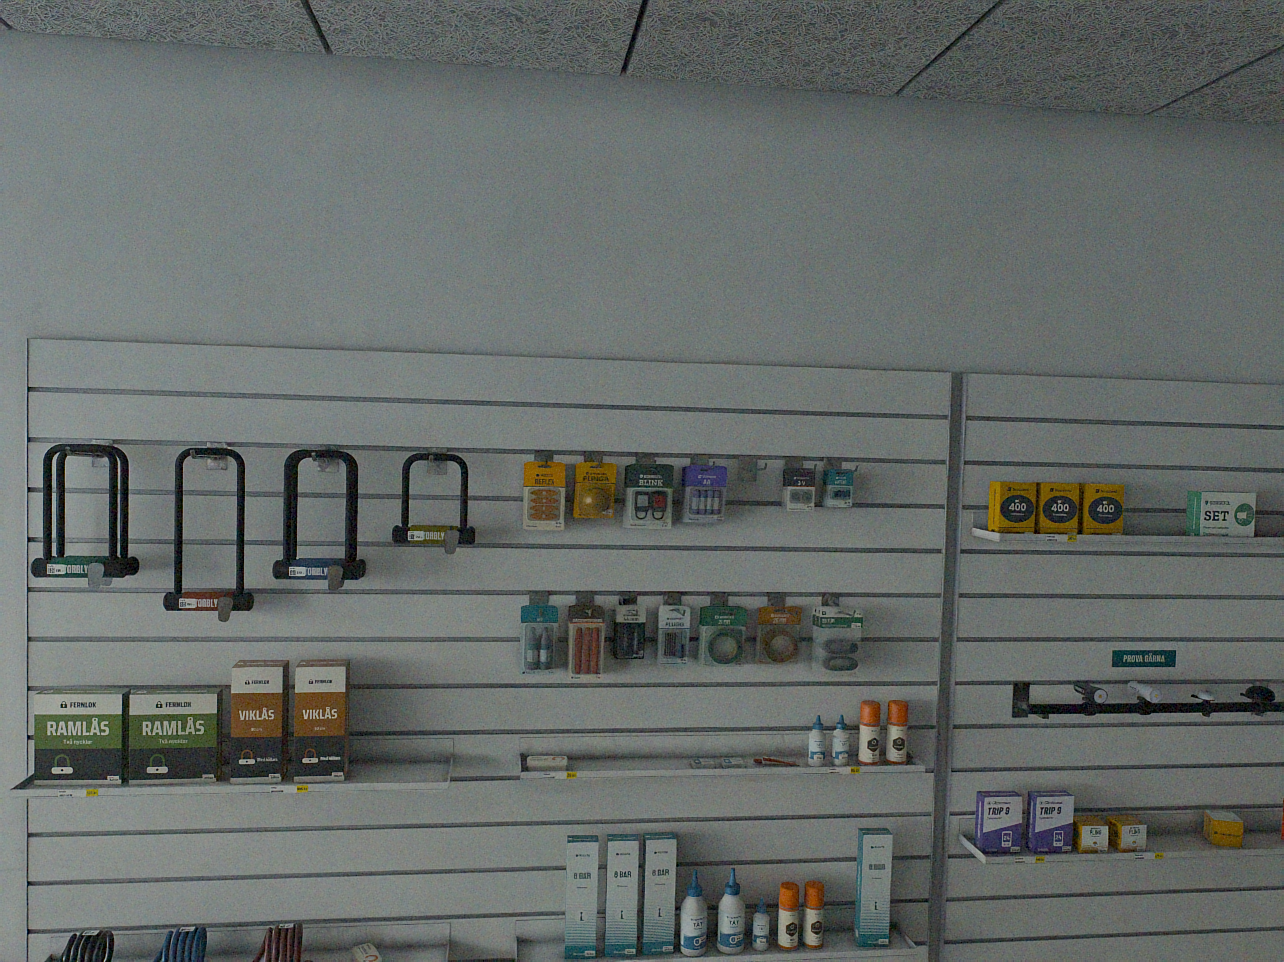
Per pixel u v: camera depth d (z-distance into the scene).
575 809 2.154
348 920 2.112
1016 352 2.255
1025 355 2.258
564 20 1.830
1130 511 2.299
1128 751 2.316
